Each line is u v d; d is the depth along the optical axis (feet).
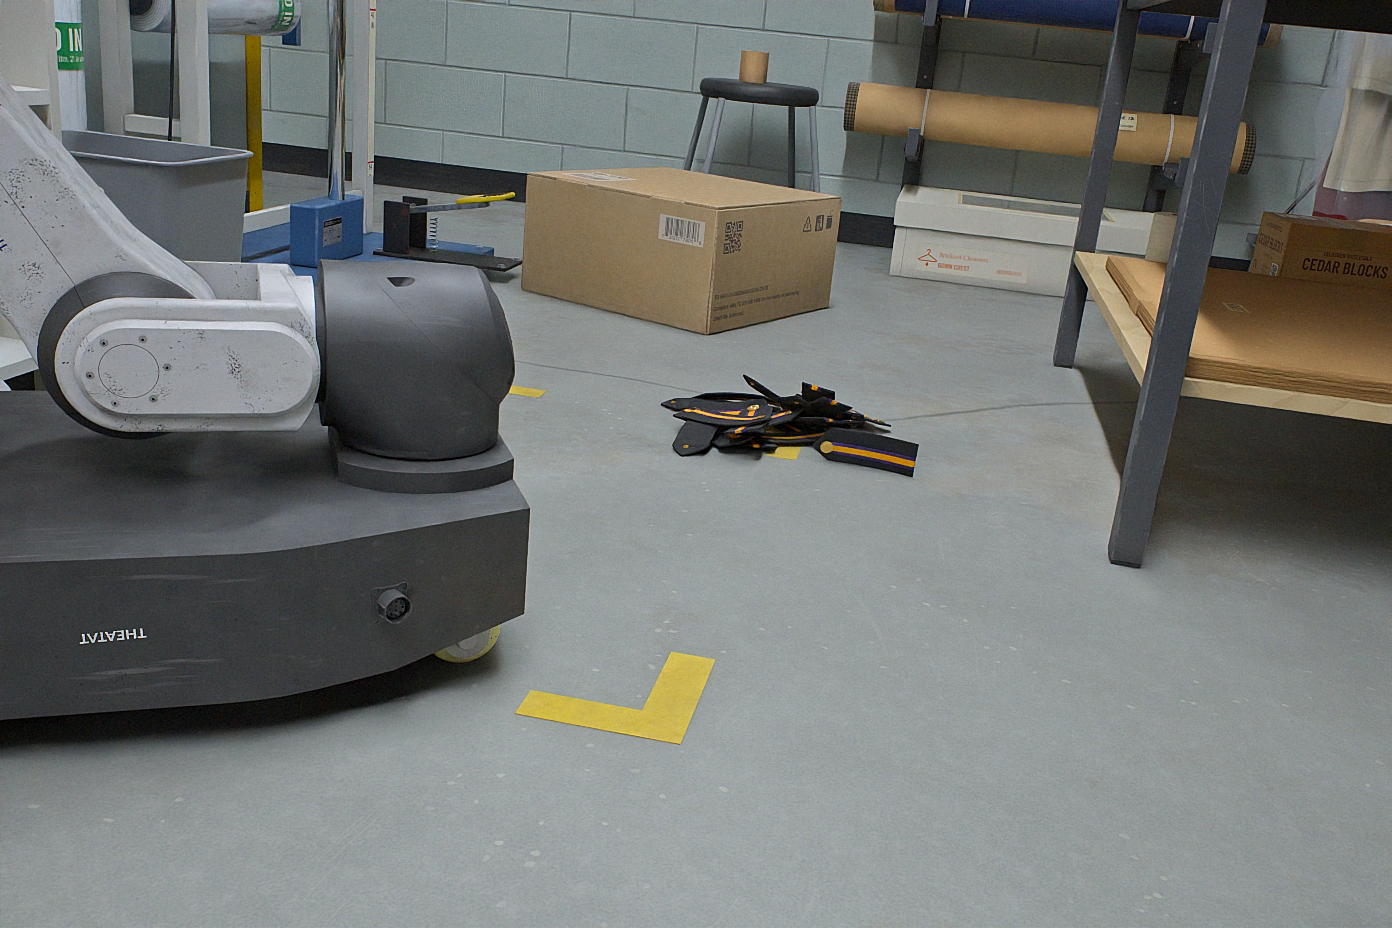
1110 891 3.227
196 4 7.832
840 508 5.706
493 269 9.657
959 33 12.641
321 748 3.499
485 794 3.368
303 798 3.275
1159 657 4.555
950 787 3.615
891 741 3.824
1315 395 5.151
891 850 3.304
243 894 2.907
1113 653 4.551
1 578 3.131
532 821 3.275
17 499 3.496
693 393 7.281
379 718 3.674
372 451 3.892
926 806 3.512
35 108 5.381
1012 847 3.367
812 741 3.781
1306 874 3.378
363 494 3.775
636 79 13.368
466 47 13.609
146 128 8.142
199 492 3.669
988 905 3.127
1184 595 5.125
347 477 3.833
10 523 3.342
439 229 11.773
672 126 13.439
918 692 4.134
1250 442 7.422
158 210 5.569
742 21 12.998
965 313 10.336
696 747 3.688
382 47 13.781
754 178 13.434
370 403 3.780
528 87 13.607
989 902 3.138
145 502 3.561
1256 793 3.741
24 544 3.230
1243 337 5.736
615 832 3.264
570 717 3.774
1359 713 4.290
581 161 13.730
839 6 12.780
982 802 3.558
